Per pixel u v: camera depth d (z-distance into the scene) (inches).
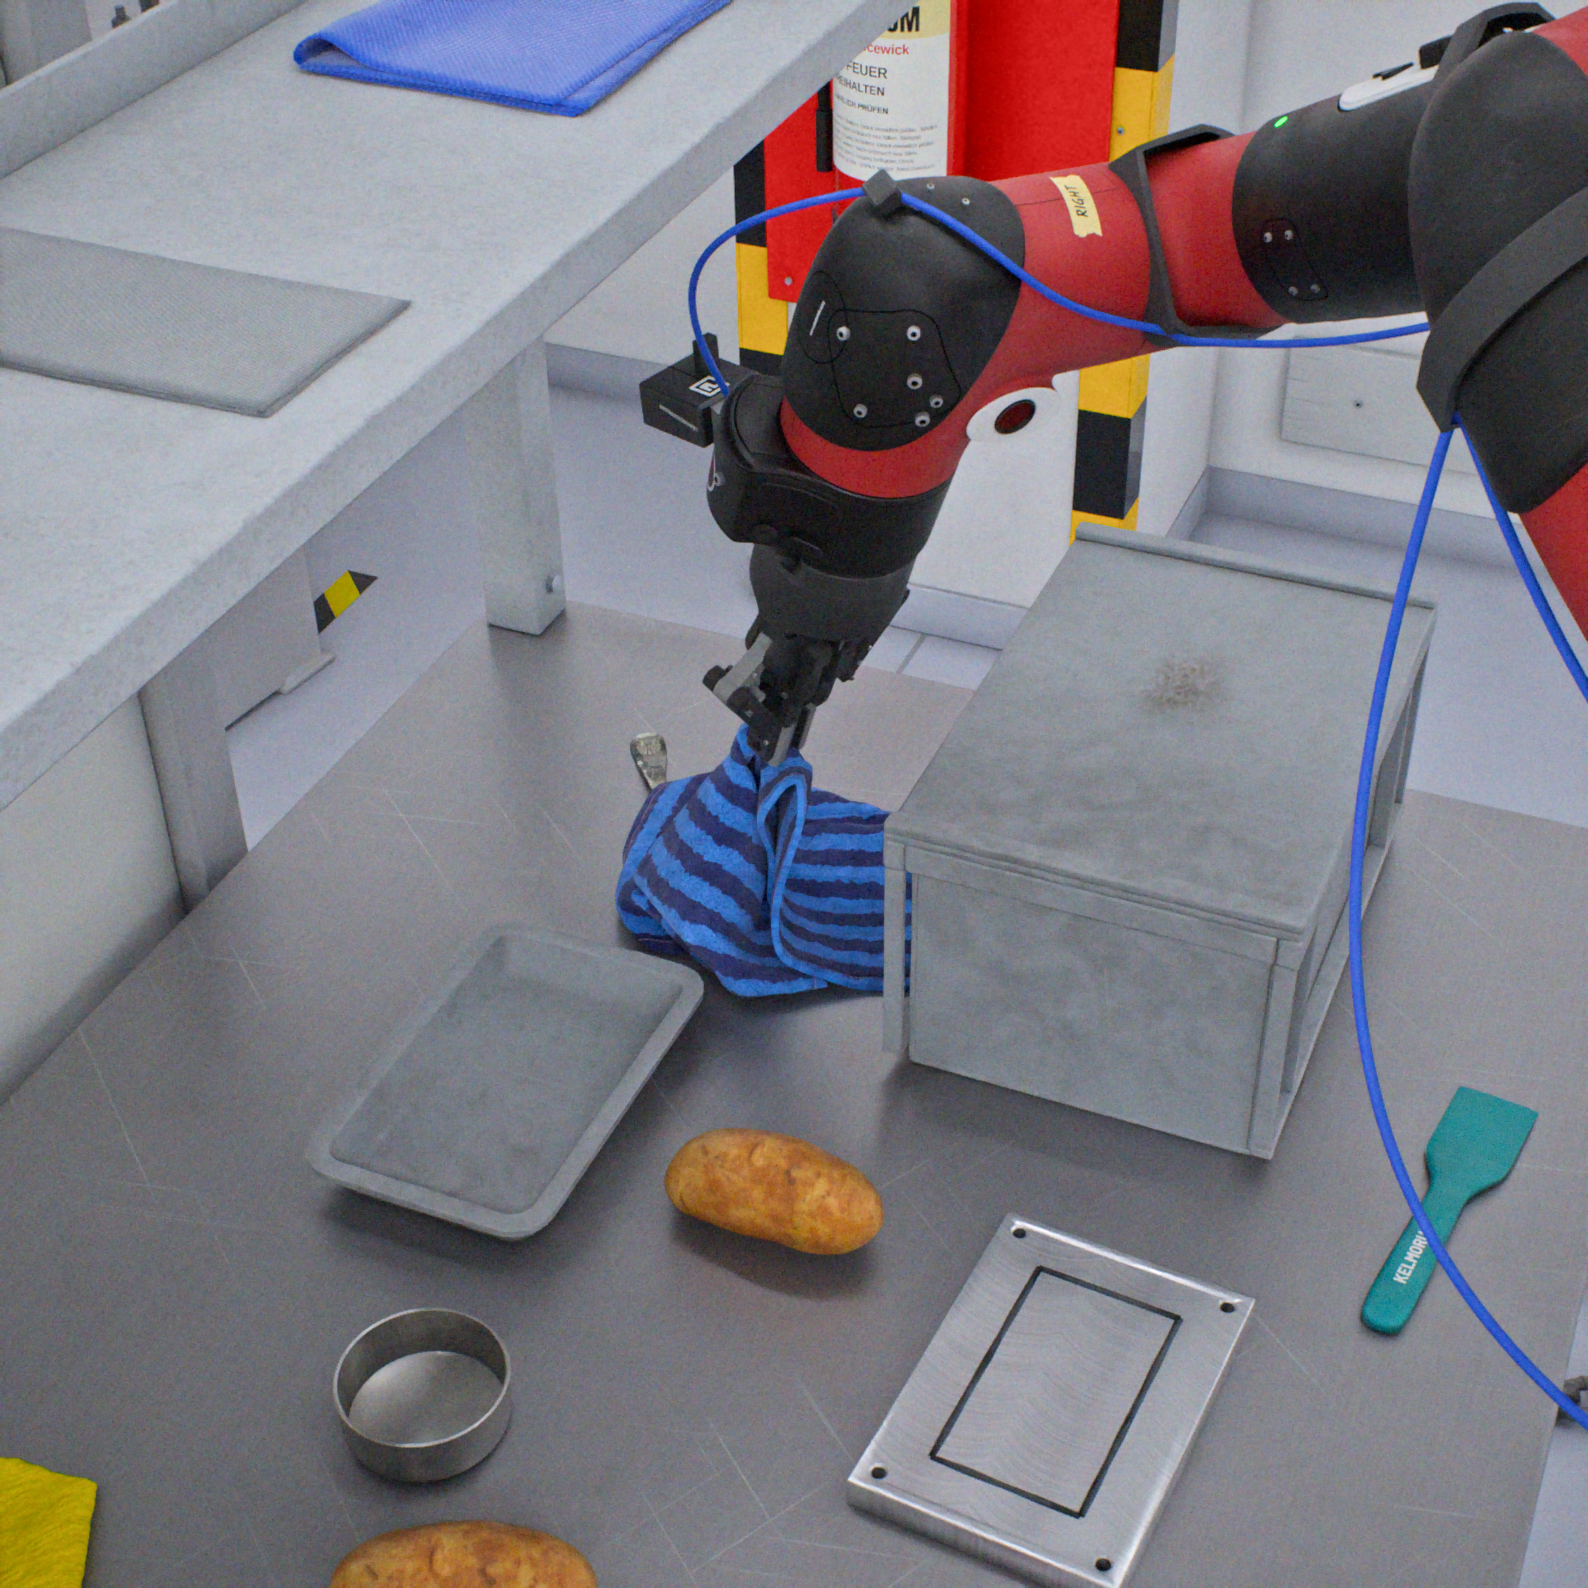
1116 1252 43.43
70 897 50.75
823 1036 49.04
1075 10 102.96
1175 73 107.19
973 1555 39.07
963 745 46.78
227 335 33.96
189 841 53.54
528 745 57.31
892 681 59.22
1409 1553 39.01
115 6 101.21
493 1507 40.00
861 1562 39.04
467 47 42.64
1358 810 28.25
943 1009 47.19
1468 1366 42.04
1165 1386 41.00
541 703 58.70
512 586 60.42
